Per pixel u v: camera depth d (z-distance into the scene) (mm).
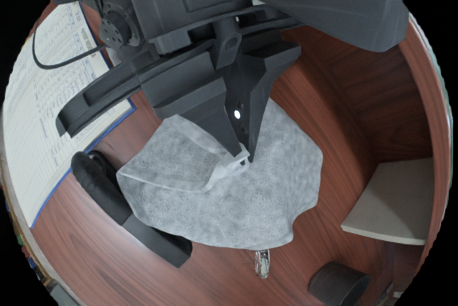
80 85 208
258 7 70
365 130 335
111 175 212
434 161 69
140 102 240
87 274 191
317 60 317
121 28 118
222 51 81
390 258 366
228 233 220
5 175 545
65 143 197
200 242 221
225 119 109
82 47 209
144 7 64
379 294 366
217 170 141
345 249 302
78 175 156
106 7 107
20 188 155
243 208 211
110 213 170
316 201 266
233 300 244
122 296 202
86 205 209
